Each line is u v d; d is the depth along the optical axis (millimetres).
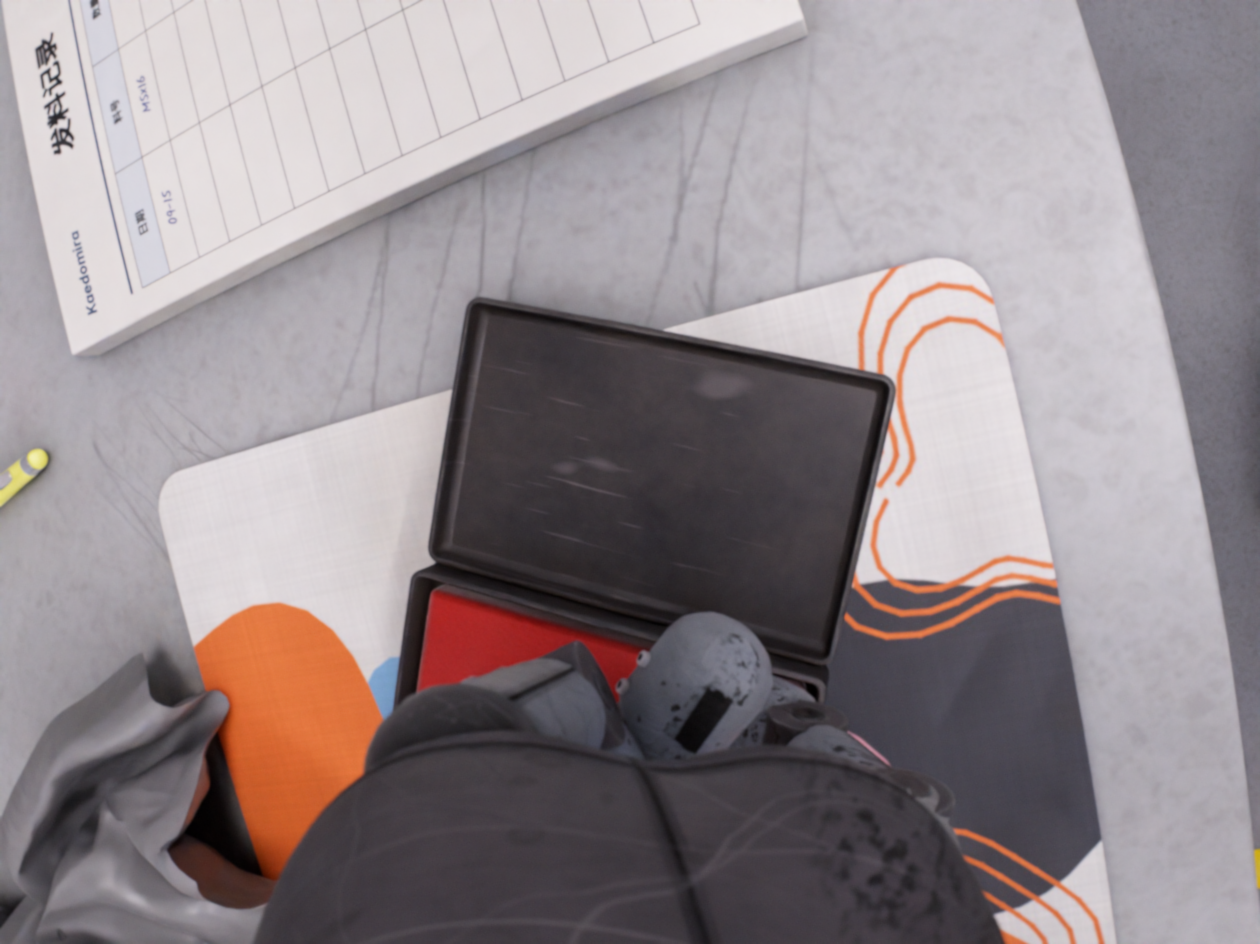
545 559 244
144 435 282
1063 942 220
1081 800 216
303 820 278
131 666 270
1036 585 215
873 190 218
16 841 256
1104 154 203
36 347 293
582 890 65
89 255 268
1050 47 204
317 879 70
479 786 74
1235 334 890
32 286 291
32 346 293
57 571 299
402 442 255
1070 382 210
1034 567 215
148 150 258
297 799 278
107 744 254
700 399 229
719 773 80
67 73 265
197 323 273
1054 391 211
